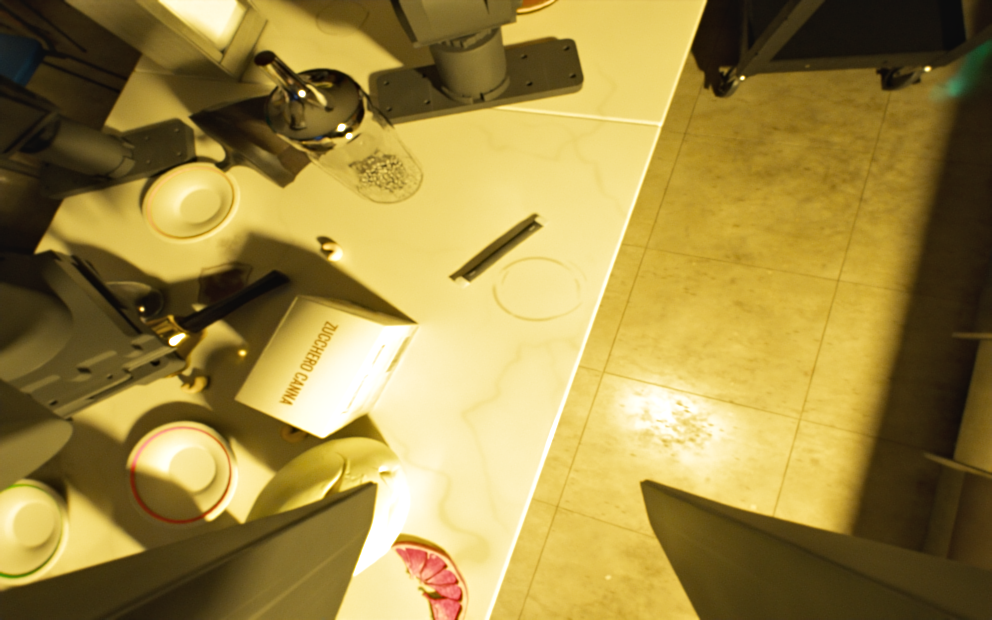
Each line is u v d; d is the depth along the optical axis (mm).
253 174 353
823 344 1036
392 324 245
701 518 59
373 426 289
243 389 237
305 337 237
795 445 1004
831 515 963
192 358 327
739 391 1050
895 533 934
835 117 1141
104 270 362
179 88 389
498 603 1056
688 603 981
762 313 1077
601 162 296
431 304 299
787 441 1009
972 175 1050
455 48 259
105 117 1677
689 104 1227
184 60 354
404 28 228
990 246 1011
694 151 1196
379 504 209
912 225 1052
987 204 1031
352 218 326
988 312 963
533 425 269
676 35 305
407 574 265
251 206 346
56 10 1874
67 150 322
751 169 1155
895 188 1077
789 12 849
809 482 984
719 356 1075
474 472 270
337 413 225
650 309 1131
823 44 997
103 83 1719
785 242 1101
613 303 1153
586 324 275
